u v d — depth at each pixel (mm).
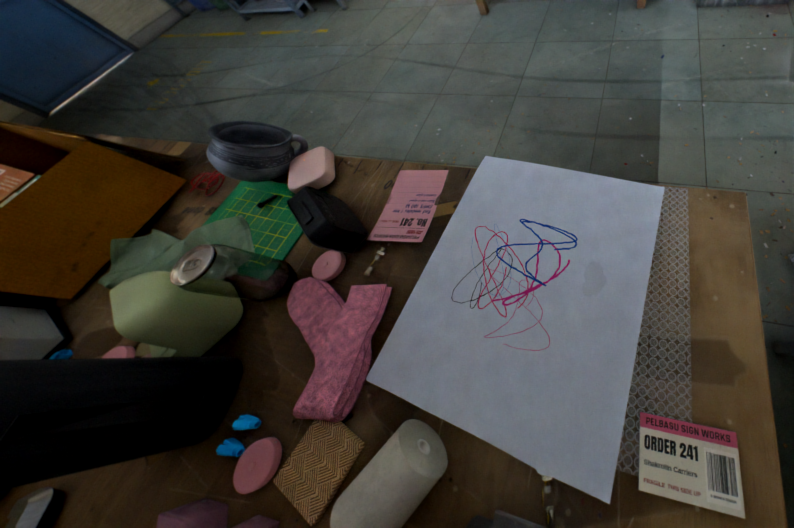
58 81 2608
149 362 330
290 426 364
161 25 3113
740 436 299
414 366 376
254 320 442
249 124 556
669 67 1722
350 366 358
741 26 1809
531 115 1693
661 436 304
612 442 308
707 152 1395
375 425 351
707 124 1477
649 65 1756
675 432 304
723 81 1605
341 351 368
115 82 2706
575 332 366
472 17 2340
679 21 1924
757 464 287
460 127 1730
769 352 975
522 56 1986
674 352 343
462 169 529
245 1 3088
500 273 418
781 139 1371
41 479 262
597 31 2002
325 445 340
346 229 434
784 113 1441
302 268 476
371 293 418
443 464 304
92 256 518
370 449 340
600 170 1434
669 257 398
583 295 387
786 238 1147
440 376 364
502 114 1733
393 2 2681
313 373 358
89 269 515
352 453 332
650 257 398
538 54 1971
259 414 376
